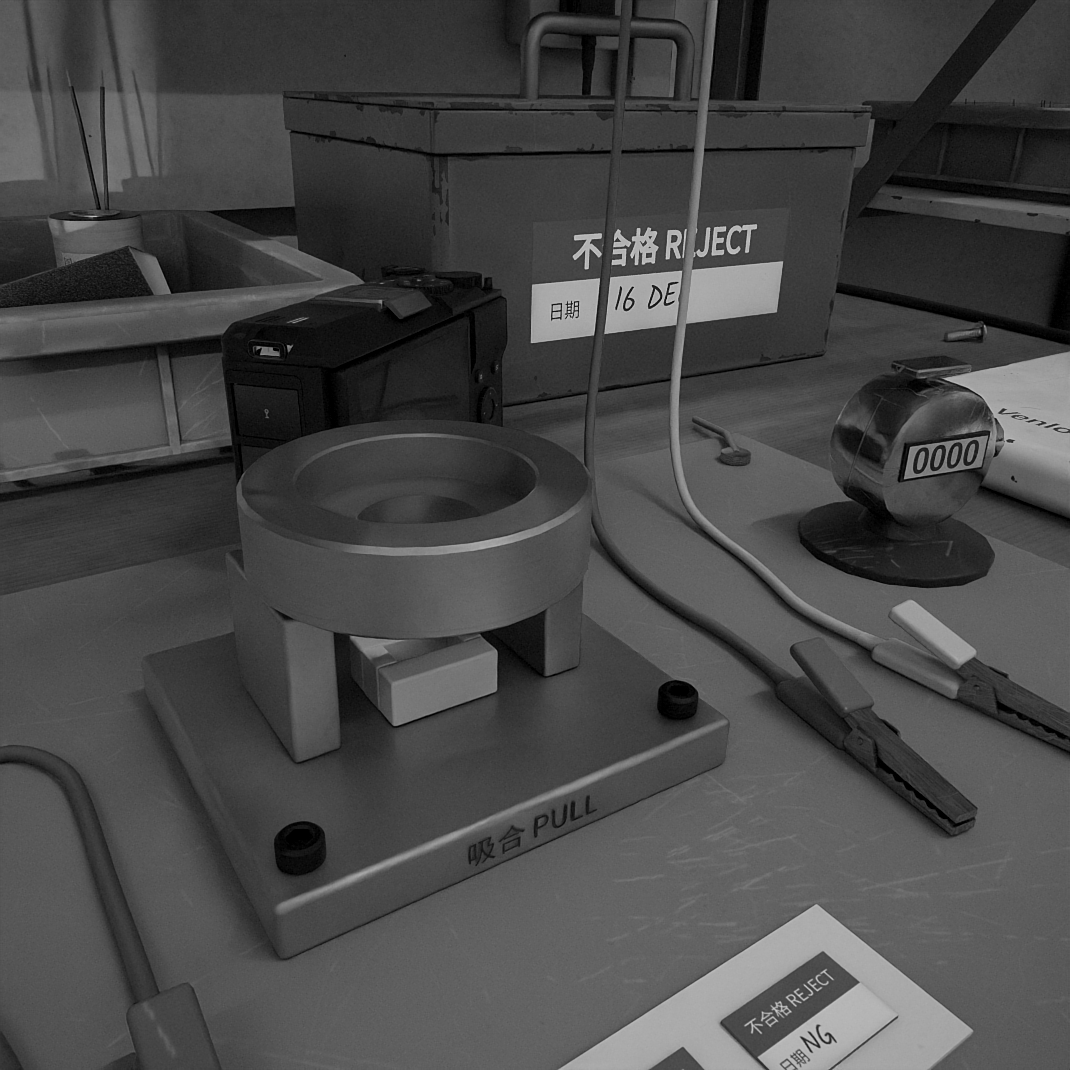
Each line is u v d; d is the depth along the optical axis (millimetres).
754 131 458
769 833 194
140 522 324
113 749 213
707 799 202
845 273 1094
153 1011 135
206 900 175
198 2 615
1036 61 1143
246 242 450
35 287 320
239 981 159
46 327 312
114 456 347
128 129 619
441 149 383
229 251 474
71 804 197
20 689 233
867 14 975
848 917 174
